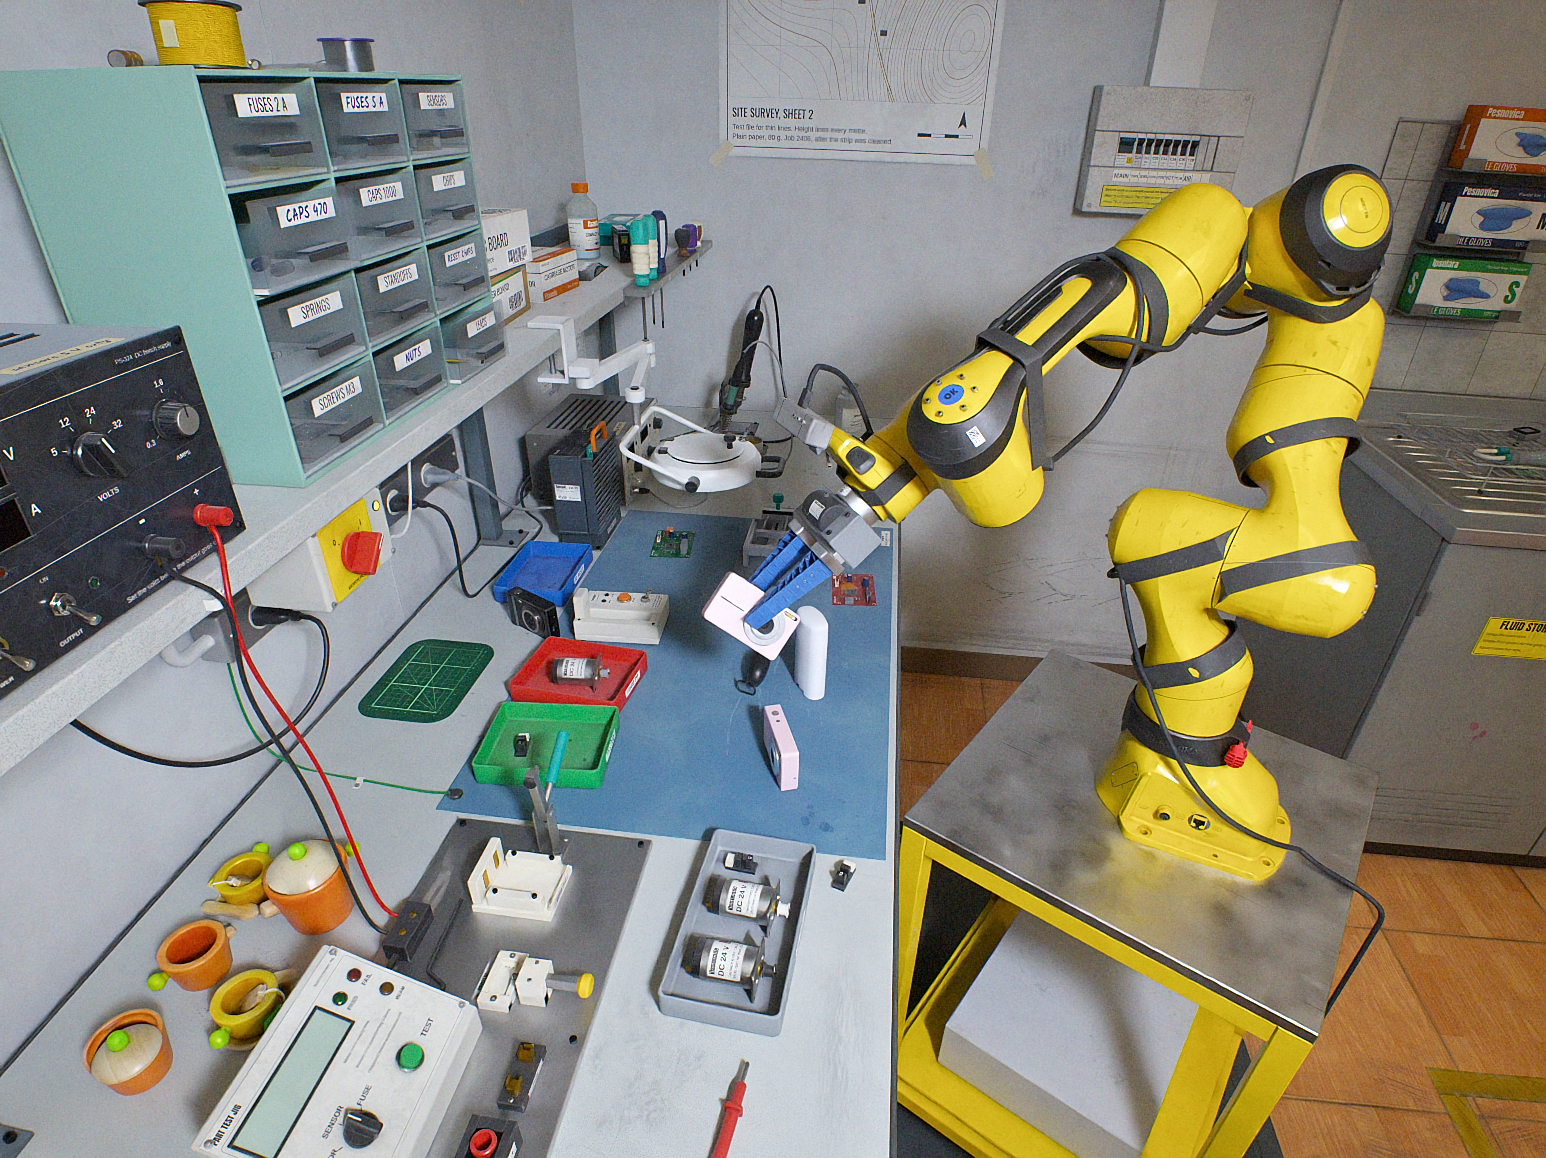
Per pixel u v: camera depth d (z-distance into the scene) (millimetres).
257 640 940
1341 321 814
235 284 597
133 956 772
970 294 1973
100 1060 630
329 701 1149
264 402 643
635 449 1639
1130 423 2078
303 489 679
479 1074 679
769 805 958
